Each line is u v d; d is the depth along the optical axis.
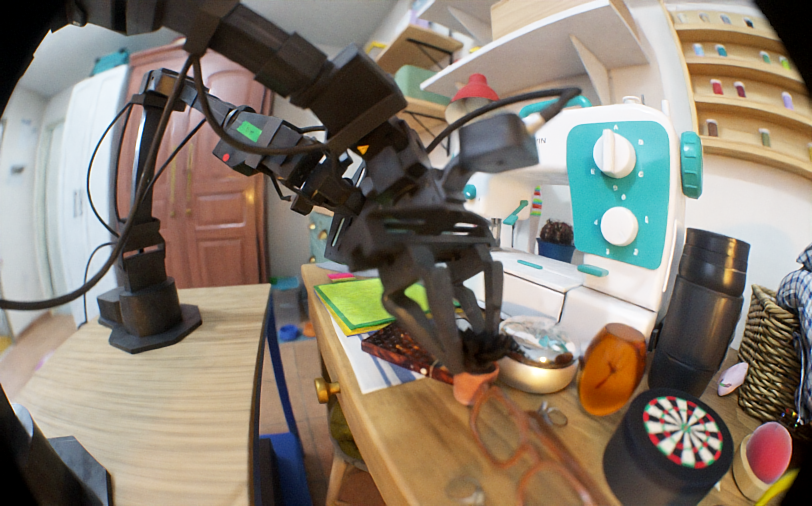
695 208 0.291
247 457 0.173
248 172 0.251
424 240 0.183
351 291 0.424
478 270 0.230
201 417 0.201
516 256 0.422
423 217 0.187
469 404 0.193
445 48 0.838
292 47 0.125
